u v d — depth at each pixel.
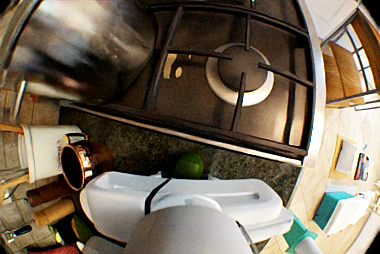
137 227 0.060
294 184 0.190
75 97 0.149
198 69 0.230
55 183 0.240
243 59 0.190
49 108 0.255
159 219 0.058
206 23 0.226
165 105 0.242
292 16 0.182
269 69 0.167
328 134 0.875
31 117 0.196
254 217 0.086
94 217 0.085
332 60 0.625
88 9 0.063
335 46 0.441
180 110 0.237
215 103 0.226
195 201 0.093
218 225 0.053
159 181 0.142
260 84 0.189
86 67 0.112
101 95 0.177
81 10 0.058
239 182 0.147
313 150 0.175
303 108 0.193
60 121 0.300
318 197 0.881
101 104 0.218
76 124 0.281
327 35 0.692
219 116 0.225
